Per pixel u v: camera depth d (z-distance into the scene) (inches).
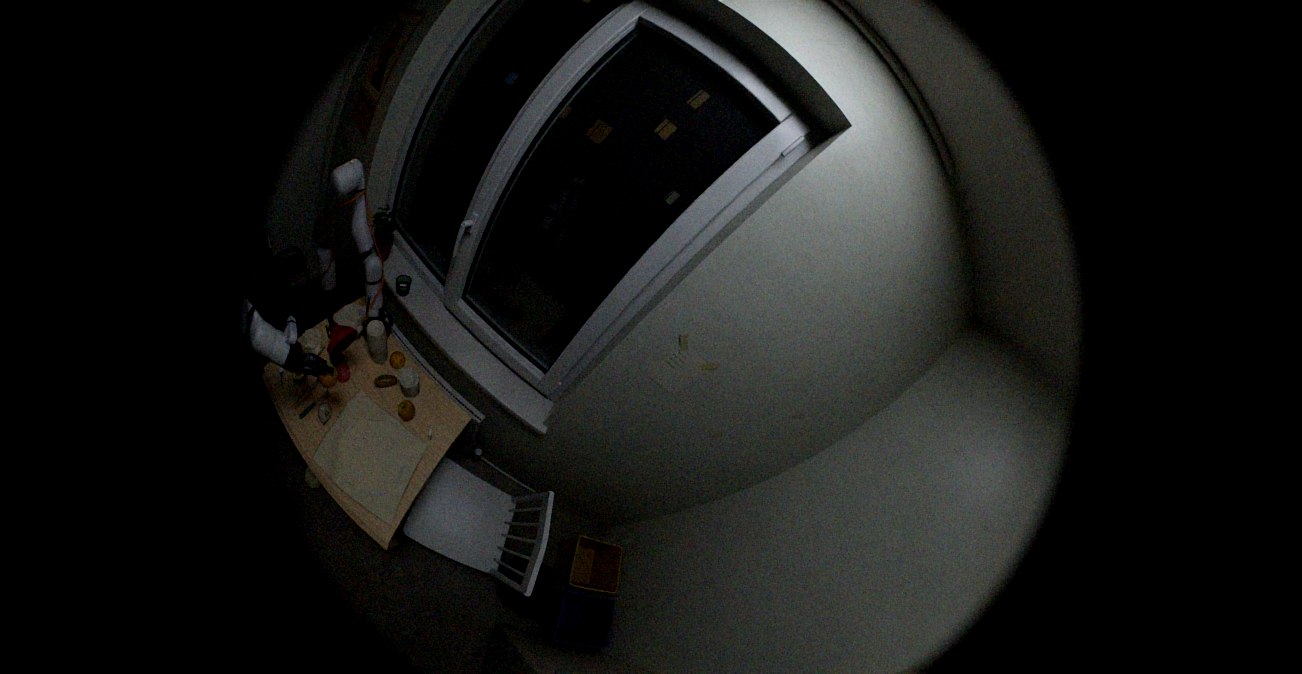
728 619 18.44
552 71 13.84
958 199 10.79
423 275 26.28
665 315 21.48
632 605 29.16
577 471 37.75
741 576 23.73
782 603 16.35
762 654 10.89
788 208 15.99
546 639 18.78
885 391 23.96
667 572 32.35
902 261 16.07
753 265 18.60
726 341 22.24
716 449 30.55
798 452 30.48
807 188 14.94
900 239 15.13
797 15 6.43
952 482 10.79
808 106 13.64
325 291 20.84
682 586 27.98
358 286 23.08
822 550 19.04
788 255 17.83
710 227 21.73
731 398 25.66
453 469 27.15
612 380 25.75
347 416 11.27
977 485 7.47
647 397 26.52
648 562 37.01
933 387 19.73
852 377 23.18
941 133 7.64
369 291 15.74
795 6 5.80
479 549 21.20
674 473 34.56
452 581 18.66
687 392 25.67
